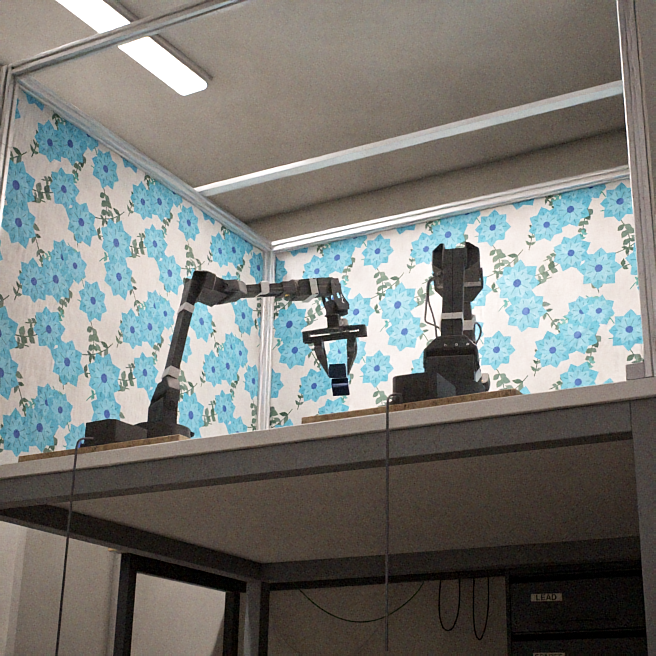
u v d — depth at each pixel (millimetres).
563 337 3174
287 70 3894
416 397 2001
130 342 3075
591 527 2765
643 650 2958
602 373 3088
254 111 4142
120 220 3119
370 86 3976
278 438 2093
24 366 2719
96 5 3494
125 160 3179
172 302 3266
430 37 3703
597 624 3037
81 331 2912
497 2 3527
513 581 3222
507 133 4253
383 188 4673
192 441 2185
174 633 4524
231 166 4527
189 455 2190
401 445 1979
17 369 2697
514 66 3847
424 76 3912
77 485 2301
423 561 3105
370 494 2474
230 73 3917
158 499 2561
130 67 3895
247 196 4763
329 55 3807
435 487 2401
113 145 3106
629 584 3027
